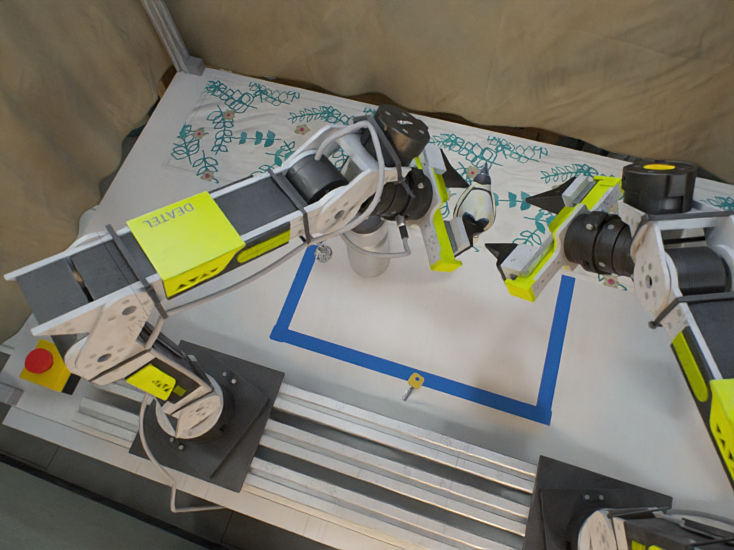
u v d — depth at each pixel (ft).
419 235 3.203
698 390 1.315
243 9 3.248
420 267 3.123
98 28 3.072
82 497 4.927
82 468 5.393
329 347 2.958
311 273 3.142
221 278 3.158
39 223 3.020
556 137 3.750
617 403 2.764
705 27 2.449
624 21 2.584
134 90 3.497
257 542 5.047
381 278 3.107
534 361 2.872
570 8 2.623
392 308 3.031
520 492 2.620
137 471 2.758
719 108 2.871
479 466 2.553
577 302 2.991
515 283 1.876
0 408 5.678
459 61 3.119
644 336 2.896
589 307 2.976
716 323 1.363
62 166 3.038
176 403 2.105
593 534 2.099
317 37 3.260
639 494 2.410
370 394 2.845
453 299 3.034
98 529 4.058
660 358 2.845
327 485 2.553
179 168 3.483
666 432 2.697
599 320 2.944
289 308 3.060
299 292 3.097
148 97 3.639
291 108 3.633
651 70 2.748
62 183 3.113
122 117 3.502
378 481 2.549
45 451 5.478
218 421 2.459
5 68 2.586
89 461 5.417
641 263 1.555
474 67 3.103
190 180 3.444
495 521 2.457
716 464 2.627
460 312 3.002
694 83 2.746
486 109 3.360
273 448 2.635
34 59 2.695
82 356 1.414
